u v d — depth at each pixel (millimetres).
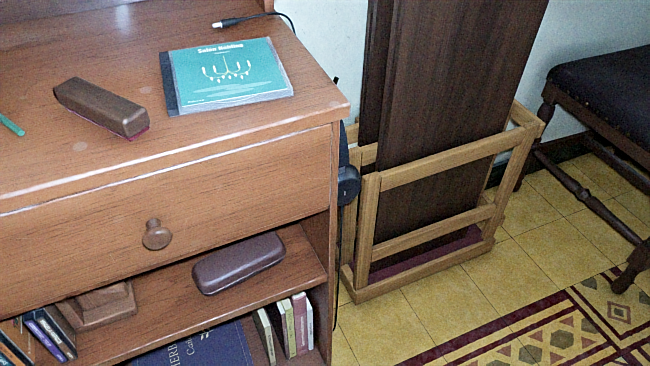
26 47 635
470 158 1048
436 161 1003
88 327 747
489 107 998
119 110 495
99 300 751
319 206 668
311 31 917
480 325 1237
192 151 509
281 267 836
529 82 1305
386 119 923
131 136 499
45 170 478
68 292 579
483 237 1346
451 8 781
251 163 561
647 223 1473
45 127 524
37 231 501
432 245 1303
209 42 649
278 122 533
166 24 681
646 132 1078
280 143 559
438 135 990
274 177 592
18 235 495
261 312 979
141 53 628
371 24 863
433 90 893
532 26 889
